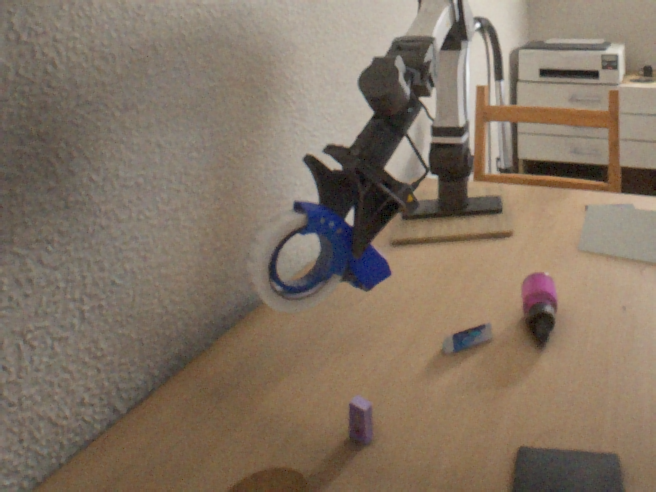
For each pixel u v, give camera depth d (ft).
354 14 3.654
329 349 2.365
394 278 2.893
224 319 2.602
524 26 8.377
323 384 2.168
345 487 1.737
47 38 1.865
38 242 1.843
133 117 2.154
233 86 2.634
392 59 2.435
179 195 2.355
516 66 7.877
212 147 2.517
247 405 2.077
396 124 2.486
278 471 1.745
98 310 2.035
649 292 2.734
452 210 3.550
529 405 2.038
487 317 2.549
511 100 7.591
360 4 3.728
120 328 2.116
